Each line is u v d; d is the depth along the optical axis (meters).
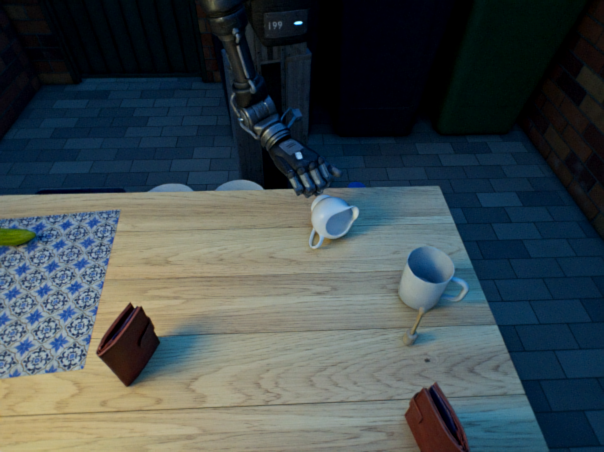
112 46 2.519
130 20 2.408
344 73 1.985
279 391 0.640
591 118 1.846
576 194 1.952
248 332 0.709
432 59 1.943
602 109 1.783
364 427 0.606
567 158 2.007
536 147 2.248
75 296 0.752
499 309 1.561
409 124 2.248
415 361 0.676
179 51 2.561
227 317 0.728
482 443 0.593
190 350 0.685
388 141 2.284
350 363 0.672
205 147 2.229
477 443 0.593
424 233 0.868
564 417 1.297
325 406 0.626
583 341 1.475
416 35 1.844
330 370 0.664
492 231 1.833
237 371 0.661
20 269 0.792
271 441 0.592
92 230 0.863
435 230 0.875
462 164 2.153
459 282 0.684
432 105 2.367
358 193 0.951
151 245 0.838
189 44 2.531
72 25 2.398
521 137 2.324
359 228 0.876
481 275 1.668
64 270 0.792
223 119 2.414
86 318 0.722
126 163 2.129
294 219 0.892
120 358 0.588
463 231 1.831
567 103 1.997
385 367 0.668
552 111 2.109
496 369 0.668
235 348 0.688
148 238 0.851
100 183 2.022
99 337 0.699
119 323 0.588
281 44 0.964
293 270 0.799
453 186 2.035
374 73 1.987
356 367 0.668
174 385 0.645
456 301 0.755
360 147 2.244
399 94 2.089
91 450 0.581
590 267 1.702
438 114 2.279
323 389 0.643
